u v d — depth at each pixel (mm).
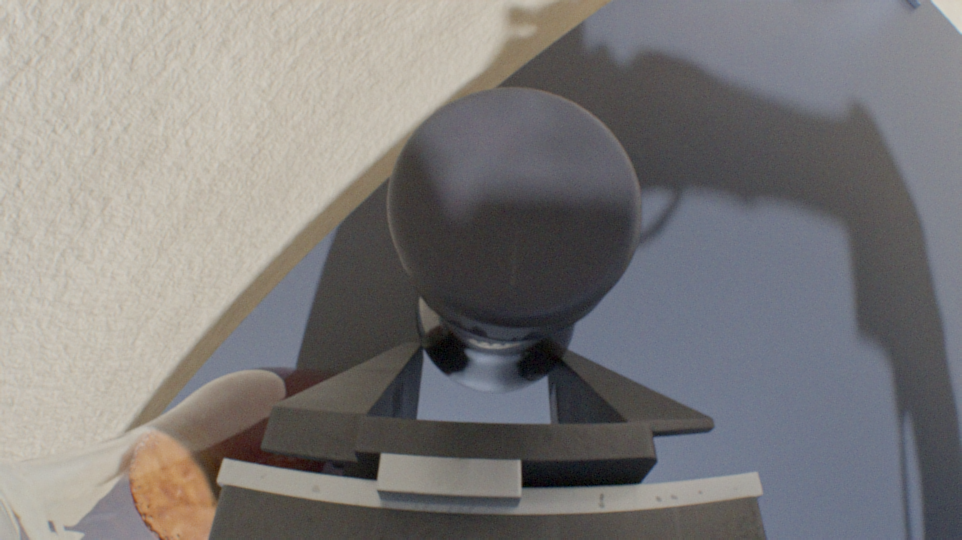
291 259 614
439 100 632
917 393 241
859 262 261
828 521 228
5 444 289
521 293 50
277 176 460
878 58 298
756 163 275
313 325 260
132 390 462
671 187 272
